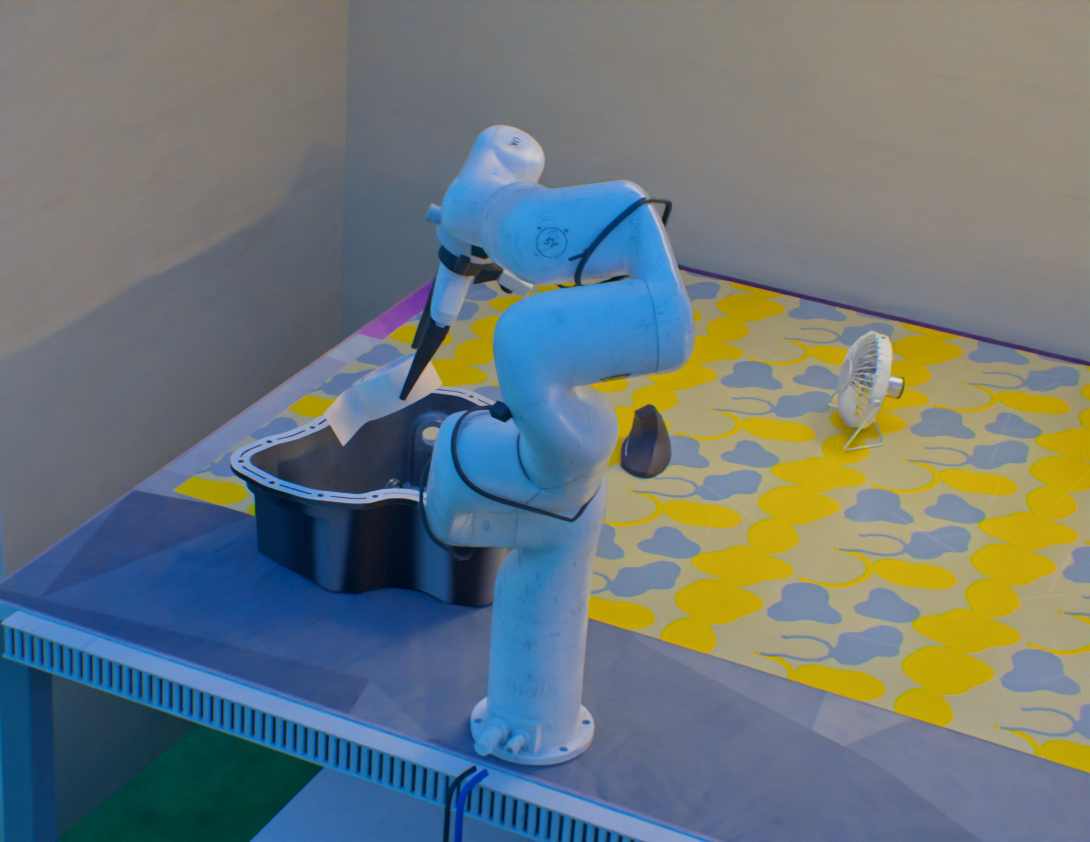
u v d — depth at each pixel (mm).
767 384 3114
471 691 2406
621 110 3566
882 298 3472
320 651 2458
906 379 3154
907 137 3357
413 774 2307
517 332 1930
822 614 2586
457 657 2463
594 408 2000
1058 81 3221
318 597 2556
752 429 2990
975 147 3314
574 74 3582
